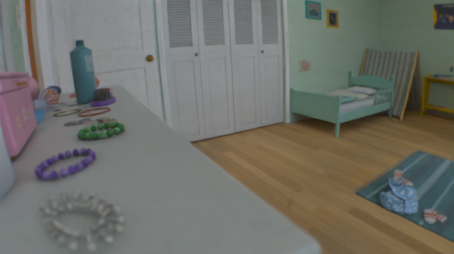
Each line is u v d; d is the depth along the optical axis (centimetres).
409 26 327.3
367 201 137.3
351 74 357.1
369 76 327.3
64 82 176.7
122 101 55.8
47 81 172.8
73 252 9.9
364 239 106.8
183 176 17.5
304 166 193.6
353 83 355.9
